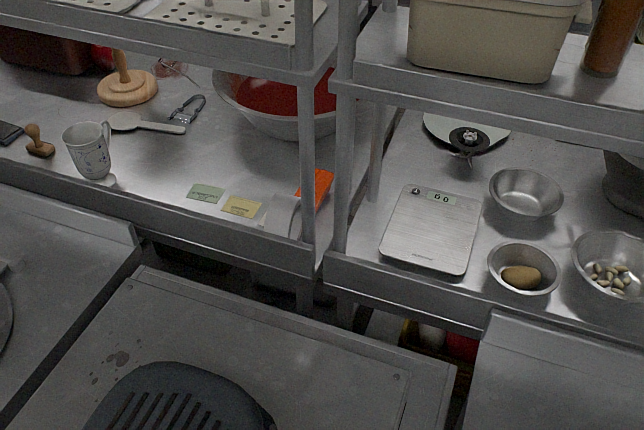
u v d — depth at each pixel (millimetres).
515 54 699
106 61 1521
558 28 663
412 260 1044
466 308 932
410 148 1314
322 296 1707
